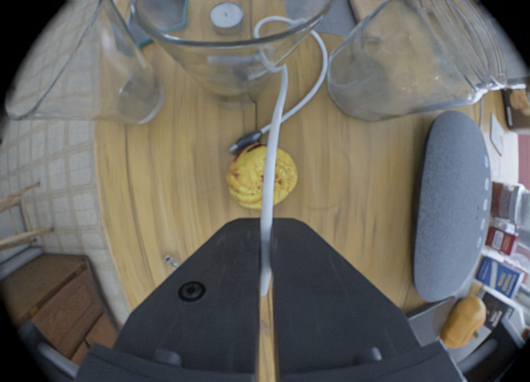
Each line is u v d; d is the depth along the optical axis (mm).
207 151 200
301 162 216
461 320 272
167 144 192
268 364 268
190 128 193
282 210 223
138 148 187
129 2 139
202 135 196
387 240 253
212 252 70
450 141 180
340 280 57
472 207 191
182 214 208
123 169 188
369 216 241
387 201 241
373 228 245
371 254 252
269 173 89
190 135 194
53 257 798
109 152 182
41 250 817
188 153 198
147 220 203
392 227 250
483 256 323
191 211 209
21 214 734
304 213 227
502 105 262
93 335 682
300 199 224
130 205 197
